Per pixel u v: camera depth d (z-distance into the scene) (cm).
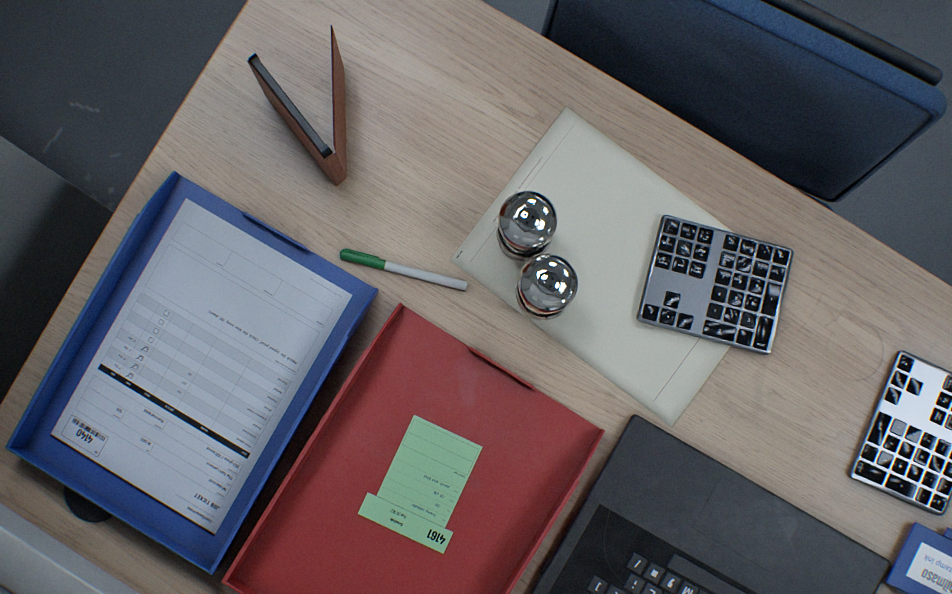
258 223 167.0
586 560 164.0
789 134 177.6
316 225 167.7
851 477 166.7
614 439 166.7
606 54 179.3
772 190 169.1
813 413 167.3
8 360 203.6
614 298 167.8
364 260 166.4
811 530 164.8
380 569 164.6
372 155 168.4
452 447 165.7
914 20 246.9
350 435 165.7
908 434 166.1
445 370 166.4
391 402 166.0
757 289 166.9
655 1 159.0
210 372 165.8
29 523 152.0
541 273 155.2
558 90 169.4
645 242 168.3
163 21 244.1
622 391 167.1
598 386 167.0
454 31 169.7
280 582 164.3
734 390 167.3
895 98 155.9
